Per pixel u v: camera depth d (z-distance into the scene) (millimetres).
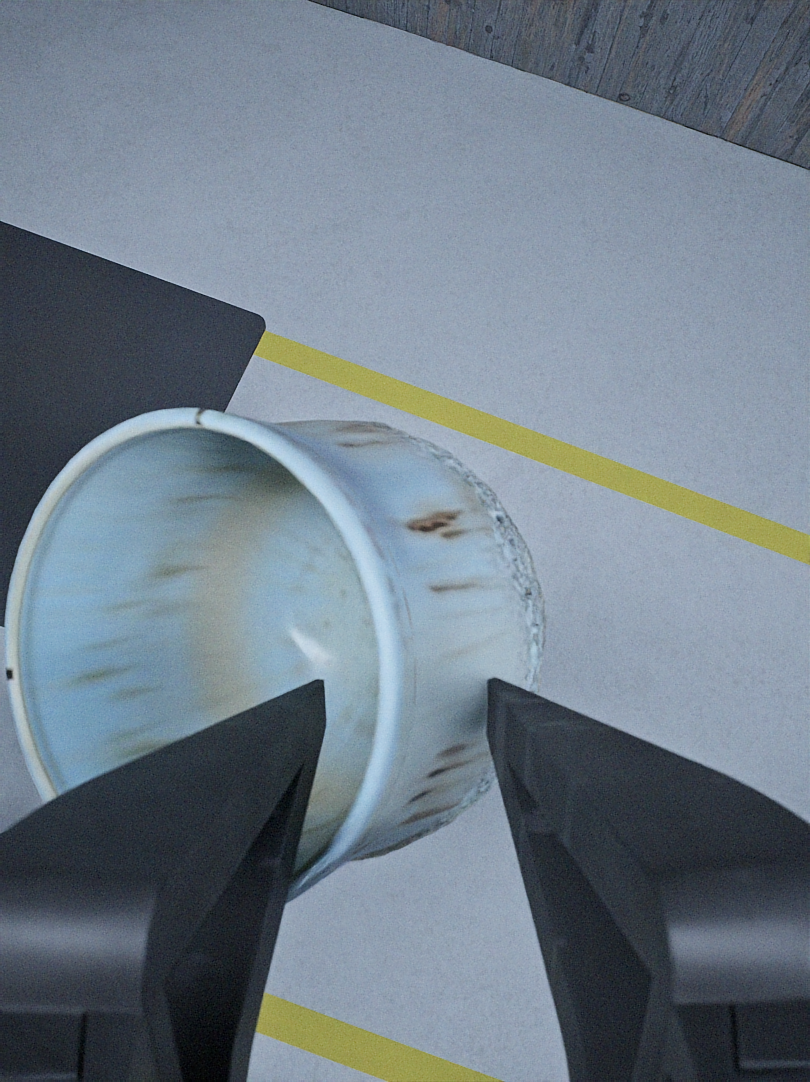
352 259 559
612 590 504
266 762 103
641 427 535
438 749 131
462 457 523
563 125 600
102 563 161
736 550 515
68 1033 64
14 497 498
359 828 115
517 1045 432
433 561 131
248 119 588
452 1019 434
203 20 611
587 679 488
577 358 547
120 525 159
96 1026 64
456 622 131
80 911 67
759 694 490
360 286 554
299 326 543
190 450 146
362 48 611
